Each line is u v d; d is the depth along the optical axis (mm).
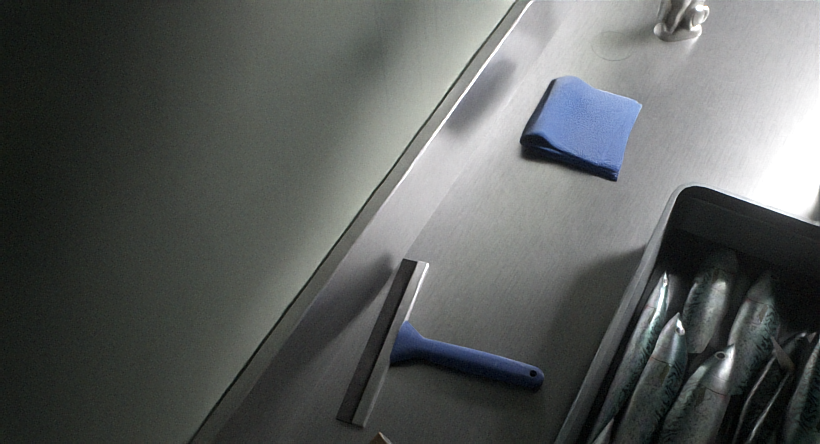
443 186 727
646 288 672
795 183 741
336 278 572
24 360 320
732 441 593
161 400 444
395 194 609
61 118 278
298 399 620
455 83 671
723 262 672
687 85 815
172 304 407
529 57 804
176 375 447
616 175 751
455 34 615
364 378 642
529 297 685
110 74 290
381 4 471
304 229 518
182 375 453
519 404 632
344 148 518
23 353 317
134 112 312
